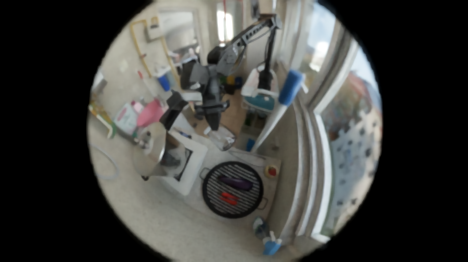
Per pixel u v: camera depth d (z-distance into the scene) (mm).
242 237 147
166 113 293
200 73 156
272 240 80
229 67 200
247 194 340
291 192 236
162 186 313
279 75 1026
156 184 285
